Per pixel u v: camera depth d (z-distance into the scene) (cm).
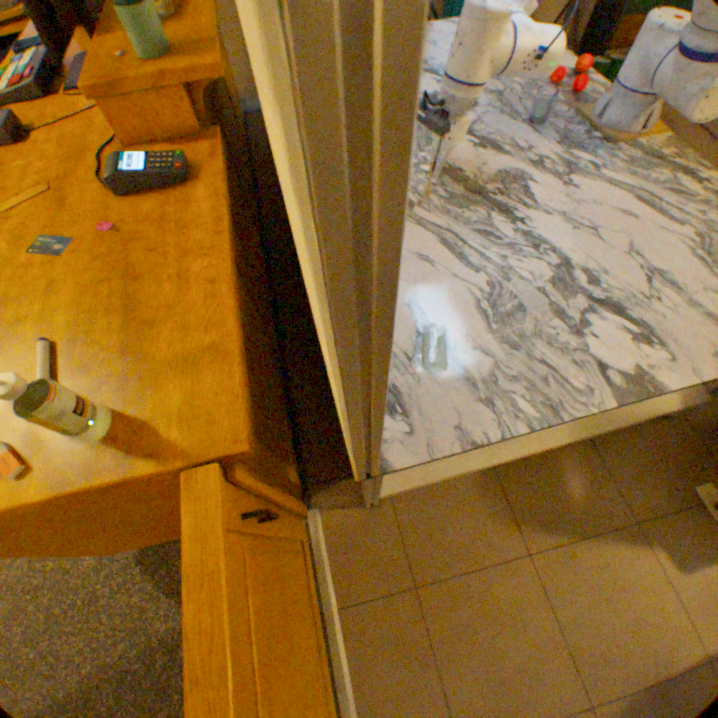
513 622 113.4
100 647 114.6
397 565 122.5
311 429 146.9
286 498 89.3
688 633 109.7
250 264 131.5
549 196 105.9
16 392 43.7
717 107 94.9
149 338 62.3
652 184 106.7
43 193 83.5
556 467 135.5
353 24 10.1
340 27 10.1
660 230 97.7
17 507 50.0
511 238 98.4
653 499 128.6
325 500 133.7
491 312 87.0
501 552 123.0
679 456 135.3
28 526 64.2
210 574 43.9
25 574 125.6
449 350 82.5
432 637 112.5
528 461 137.1
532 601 115.8
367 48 10.7
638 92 109.1
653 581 116.8
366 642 112.7
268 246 197.3
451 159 116.2
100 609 119.7
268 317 146.2
